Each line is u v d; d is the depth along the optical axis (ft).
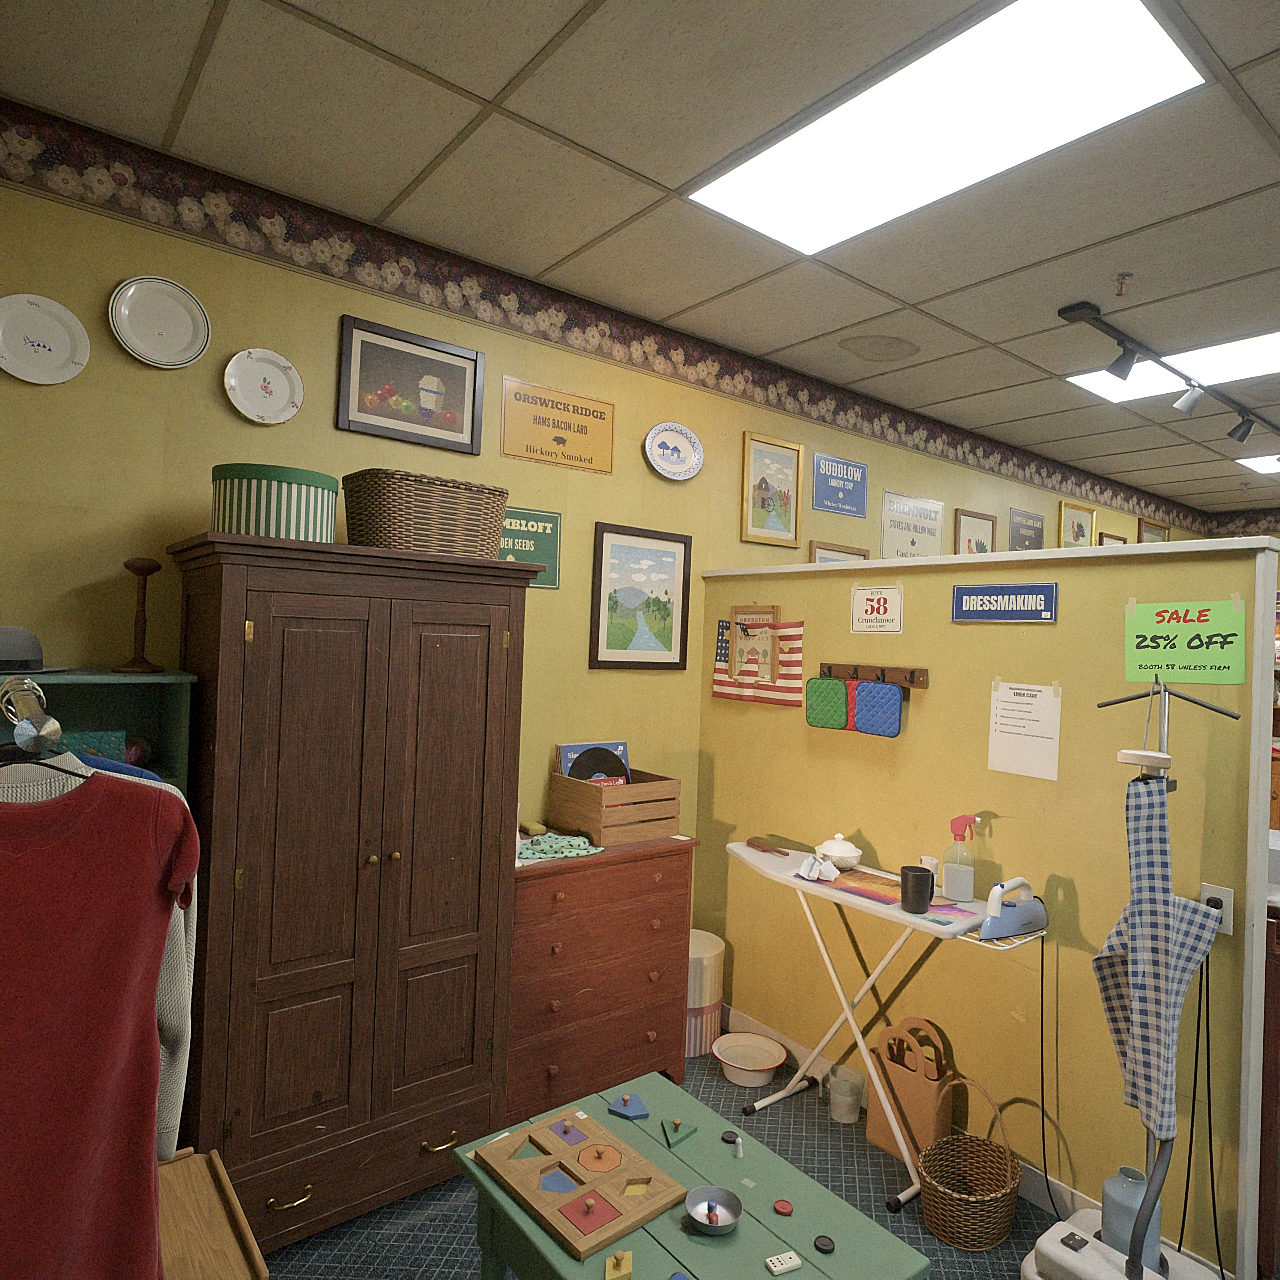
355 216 8.778
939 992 8.944
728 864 11.518
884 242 8.951
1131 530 21.351
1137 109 6.565
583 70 6.410
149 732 7.666
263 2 5.832
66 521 7.313
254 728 6.665
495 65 6.386
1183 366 12.309
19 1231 2.444
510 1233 4.425
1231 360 11.992
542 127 7.127
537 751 10.365
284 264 8.402
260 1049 6.758
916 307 10.609
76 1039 2.523
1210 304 10.222
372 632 7.250
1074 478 19.311
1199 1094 7.033
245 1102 6.673
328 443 8.707
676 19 5.848
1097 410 14.826
